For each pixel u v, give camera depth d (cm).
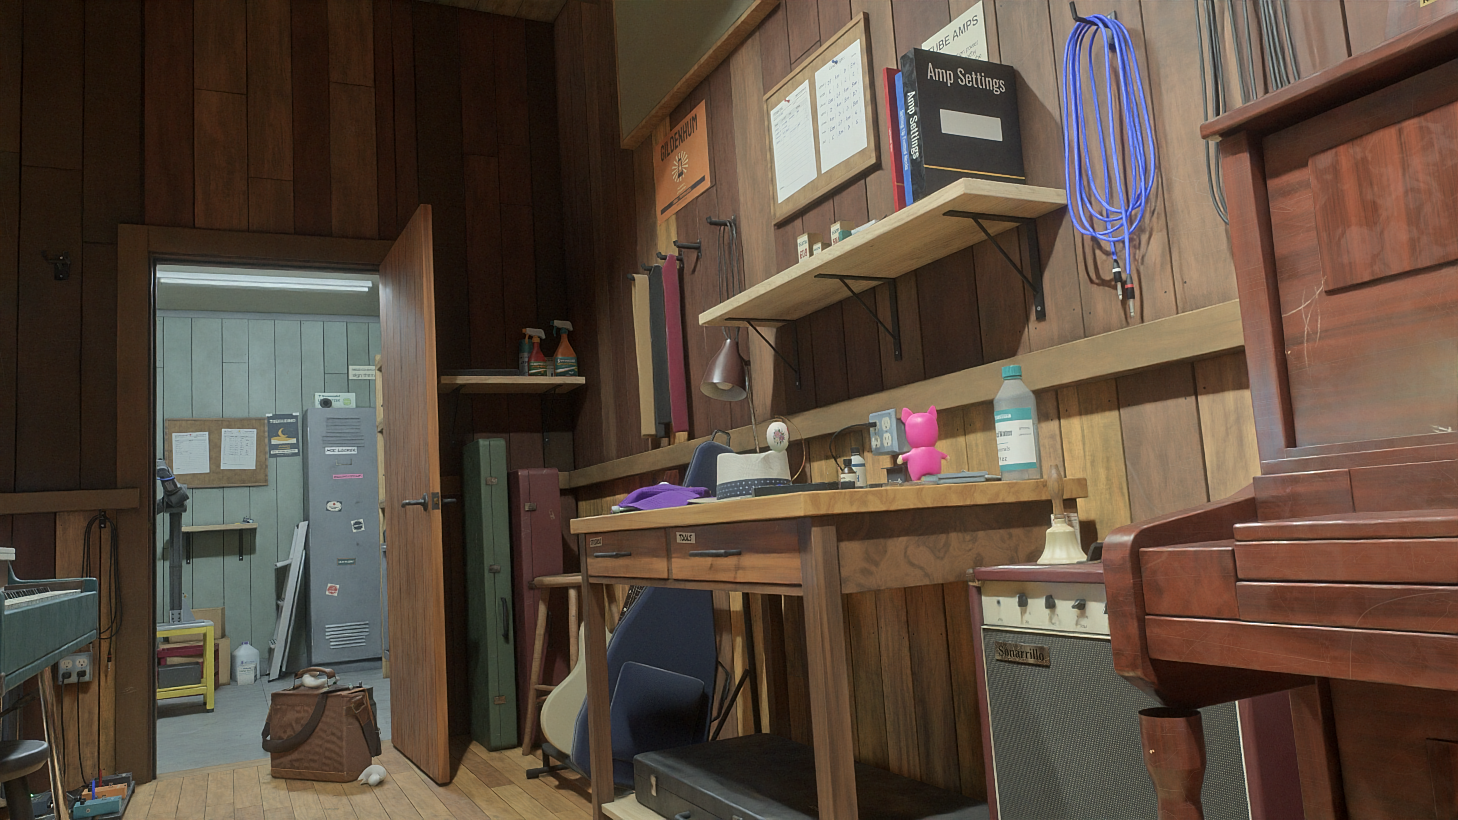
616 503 419.3
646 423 371.6
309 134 436.0
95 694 375.0
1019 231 205.4
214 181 416.7
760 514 168.2
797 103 281.8
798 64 284.0
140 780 376.2
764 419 303.6
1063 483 162.9
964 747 221.9
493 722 391.4
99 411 387.7
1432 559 72.7
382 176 447.6
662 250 373.4
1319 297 106.5
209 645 545.9
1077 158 181.3
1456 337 94.5
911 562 166.4
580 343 460.6
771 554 169.5
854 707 260.8
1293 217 109.3
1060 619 148.7
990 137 200.5
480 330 457.8
